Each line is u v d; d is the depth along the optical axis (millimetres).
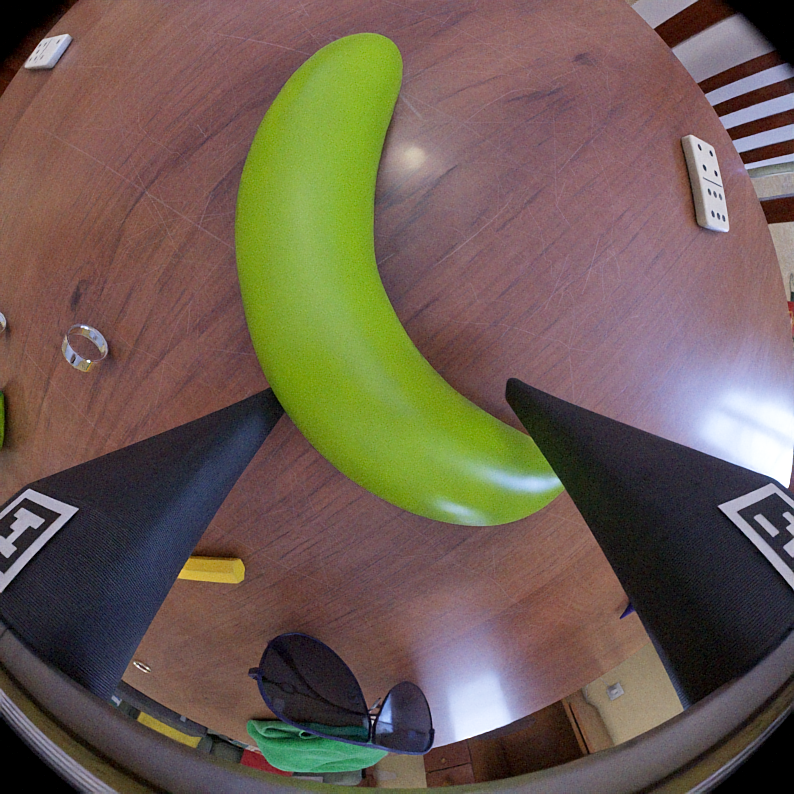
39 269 86
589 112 85
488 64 80
